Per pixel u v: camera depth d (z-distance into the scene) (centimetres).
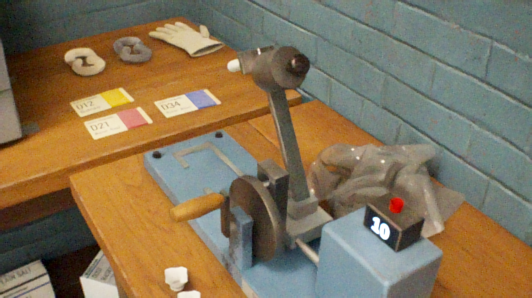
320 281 69.5
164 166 96.3
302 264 76.5
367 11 102.0
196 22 168.4
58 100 123.4
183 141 108.9
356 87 111.7
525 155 79.9
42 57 144.6
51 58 143.9
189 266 80.2
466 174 92.1
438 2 86.4
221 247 79.3
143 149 109.3
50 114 117.9
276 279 74.1
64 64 140.3
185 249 83.2
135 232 86.2
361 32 105.4
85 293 152.2
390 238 60.9
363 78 109.0
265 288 72.7
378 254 61.1
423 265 59.9
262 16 134.7
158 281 77.5
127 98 123.1
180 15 170.9
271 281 73.8
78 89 128.1
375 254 61.1
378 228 62.4
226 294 75.7
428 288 63.7
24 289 140.4
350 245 62.4
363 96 110.6
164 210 91.0
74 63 136.3
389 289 57.8
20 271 142.3
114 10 158.0
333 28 112.4
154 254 82.1
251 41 142.9
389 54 100.4
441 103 92.7
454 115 90.8
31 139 109.1
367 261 60.2
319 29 116.6
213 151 100.0
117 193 94.6
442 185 97.2
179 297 72.4
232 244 75.0
